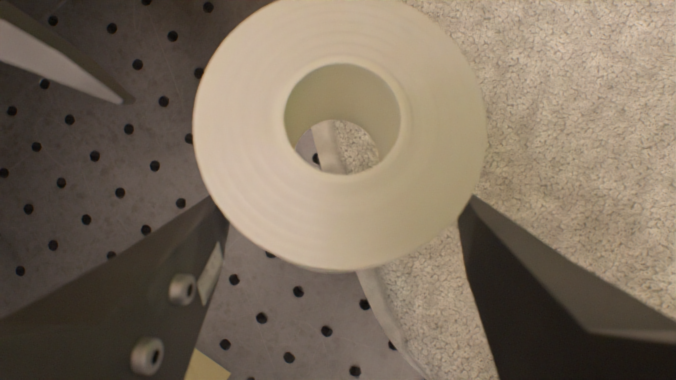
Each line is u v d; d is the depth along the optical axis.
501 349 0.102
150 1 0.272
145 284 0.085
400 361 0.249
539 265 0.090
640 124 0.211
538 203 0.216
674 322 0.074
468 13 0.239
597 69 0.232
